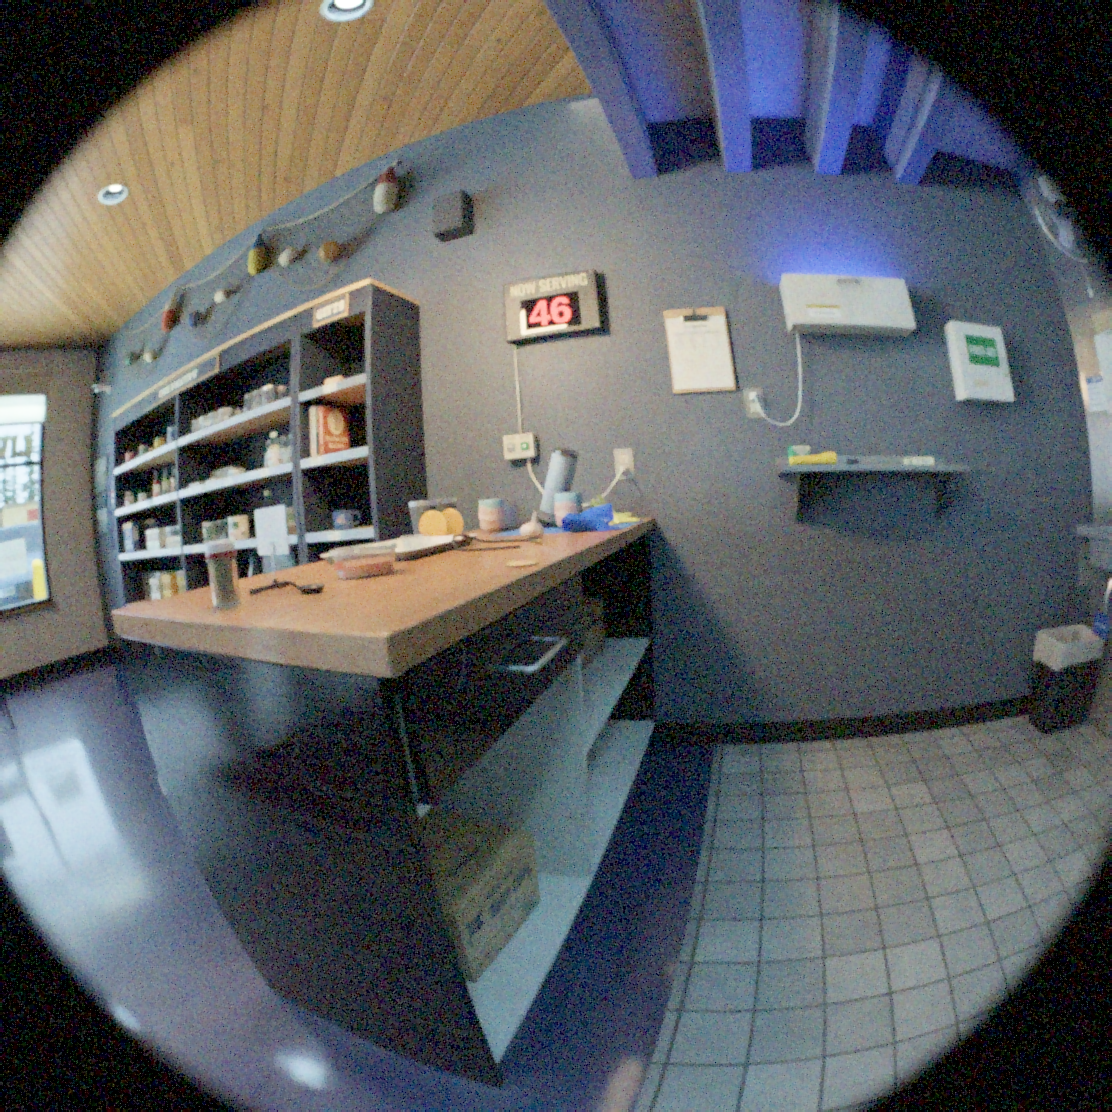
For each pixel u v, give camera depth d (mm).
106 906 807
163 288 2796
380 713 461
